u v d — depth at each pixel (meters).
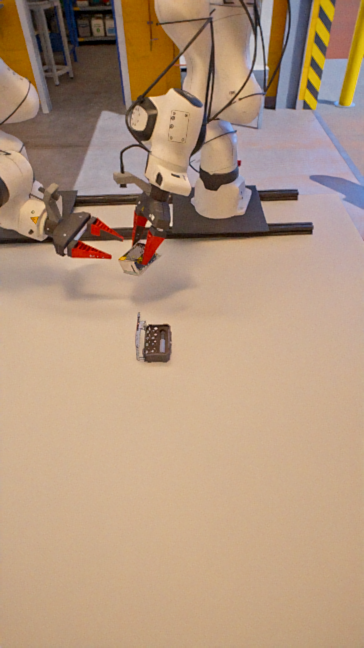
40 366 0.940
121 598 0.619
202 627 0.591
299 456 0.771
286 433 0.806
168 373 0.917
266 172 3.439
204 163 1.213
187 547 0.666
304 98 4.384
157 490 0.733
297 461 0.765
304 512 0.700
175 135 0.826
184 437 0.805
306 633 0.584
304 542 0.667
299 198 1.450
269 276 1.149
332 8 3.841
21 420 0.840
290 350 0.956
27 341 0.995
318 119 4.256
